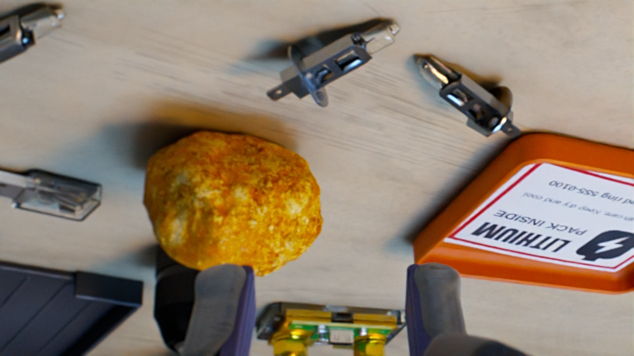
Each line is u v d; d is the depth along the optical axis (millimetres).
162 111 402
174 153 397
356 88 404
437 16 371
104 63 371
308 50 379
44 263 502
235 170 388
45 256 496
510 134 417
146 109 400
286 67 387
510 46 392
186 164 385
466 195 478
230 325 238
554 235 526
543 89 421
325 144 438
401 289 583
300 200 399
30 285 512
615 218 517
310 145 437
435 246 501
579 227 521
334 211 491
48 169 429
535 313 641
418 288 257
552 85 419
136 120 405
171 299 480
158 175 395
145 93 390
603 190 489
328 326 585
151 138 418
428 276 259
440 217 498
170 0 346
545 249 540
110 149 421
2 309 531
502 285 596
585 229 524
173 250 388
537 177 474
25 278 505
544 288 607
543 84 418
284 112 413
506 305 623
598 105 437
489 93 415
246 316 245
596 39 395
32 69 369
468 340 115
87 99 389
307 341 606
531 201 493
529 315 643
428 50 388
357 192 478
